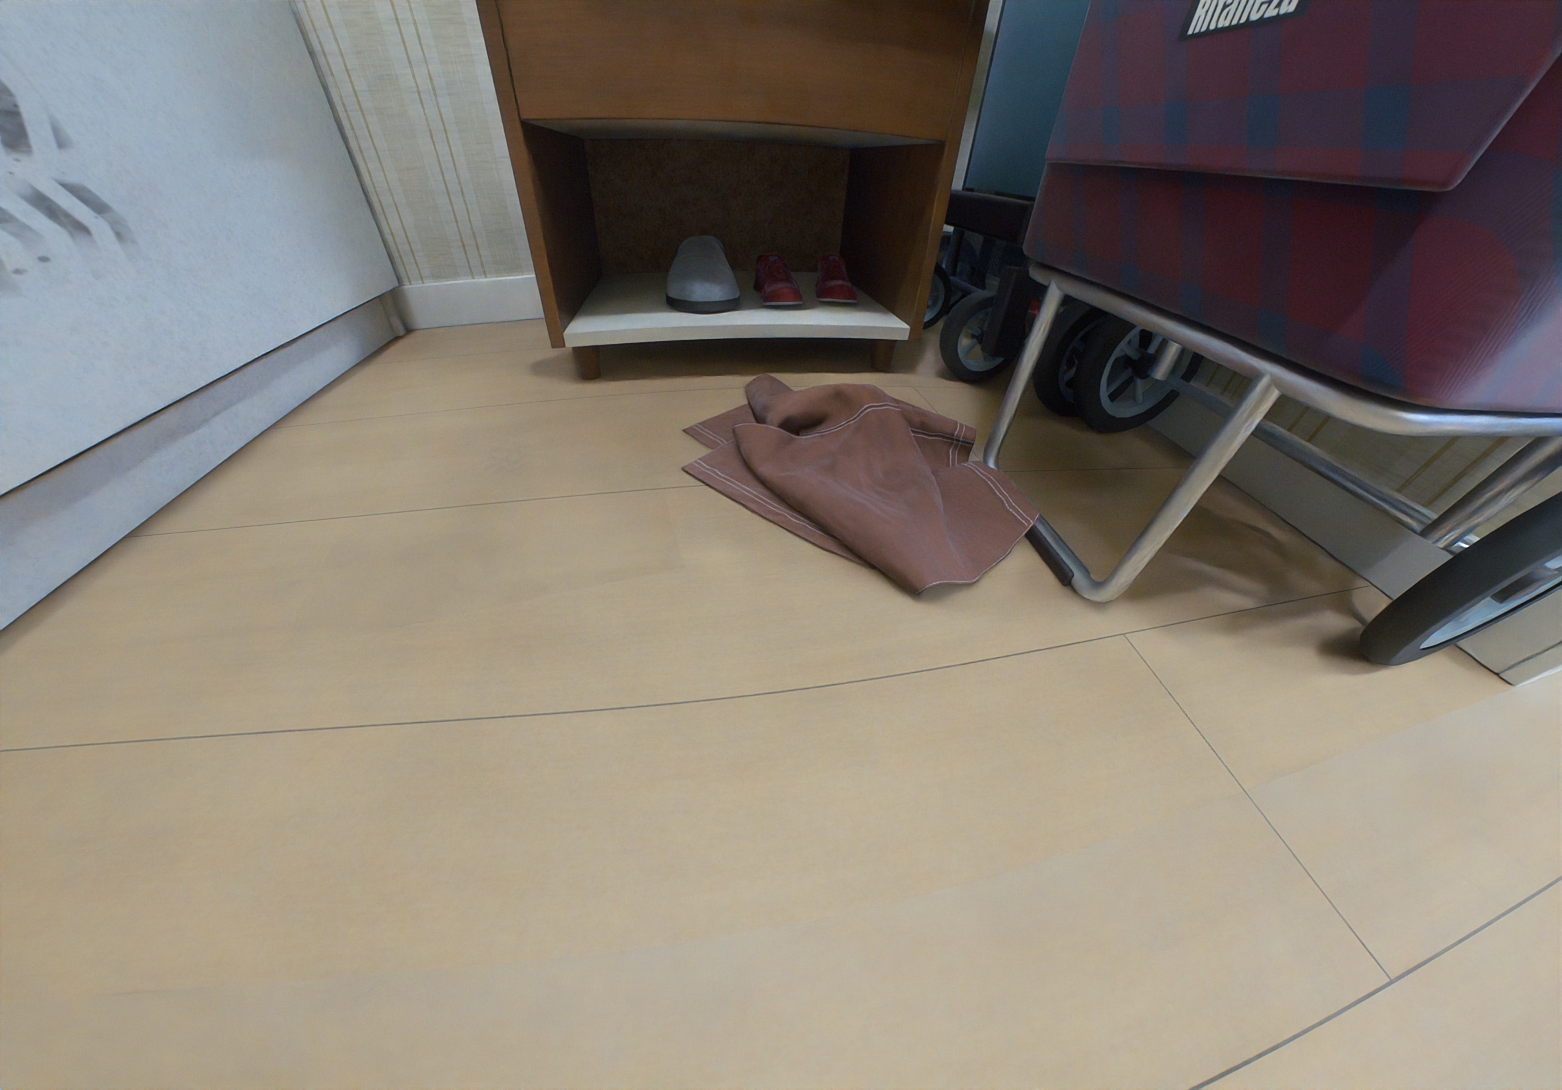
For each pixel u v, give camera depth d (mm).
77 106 246
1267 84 144
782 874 177
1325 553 356
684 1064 130
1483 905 159
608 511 346
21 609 235
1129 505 391
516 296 694
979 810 198
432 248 628
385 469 380
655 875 174
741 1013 142
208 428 367
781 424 391
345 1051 123
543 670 242
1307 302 153
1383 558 317
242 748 193
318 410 468
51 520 253
